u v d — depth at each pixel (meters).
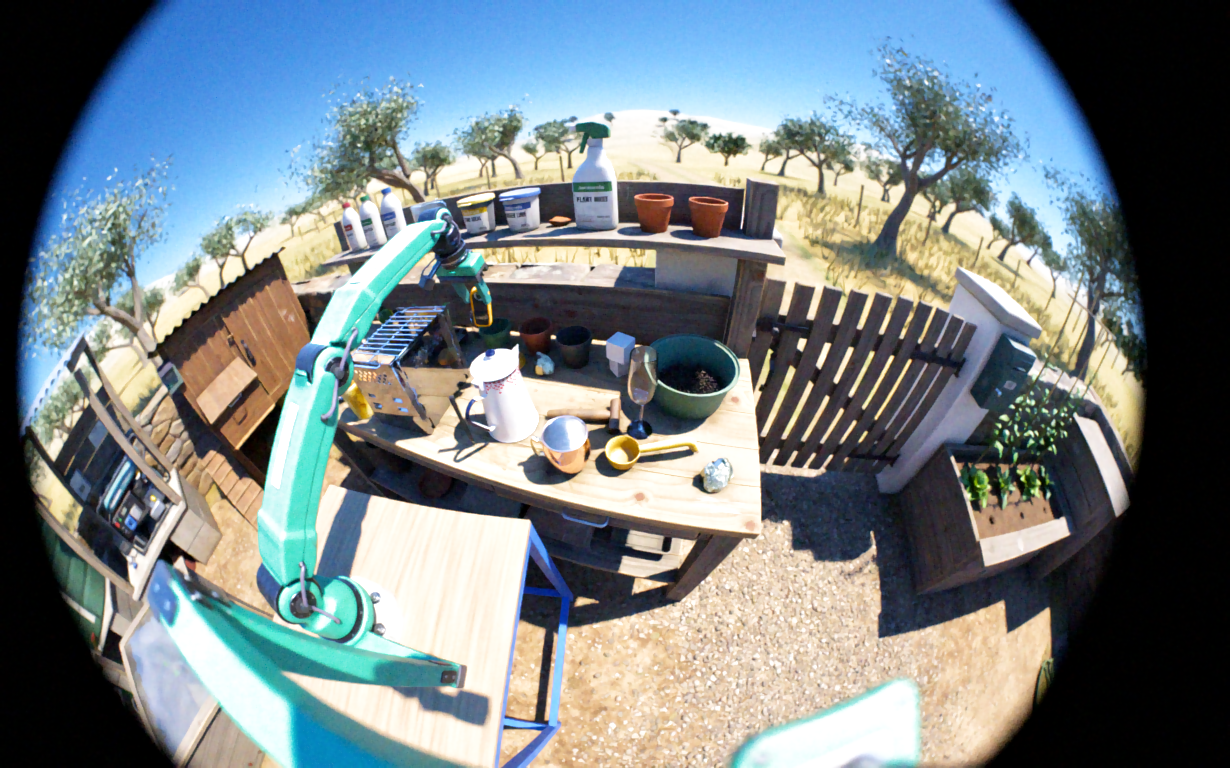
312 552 0.286
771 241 0.635
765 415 1.238
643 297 0.920
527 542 0.561
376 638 0.323
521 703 0.769
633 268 1.209
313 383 0.315
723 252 0.604
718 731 0.595
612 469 0.645
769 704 0.628
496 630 0.419
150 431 0.861
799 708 0.565
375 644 0.314
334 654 0.135
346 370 0.363
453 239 0.562
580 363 0.890
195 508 0.997
